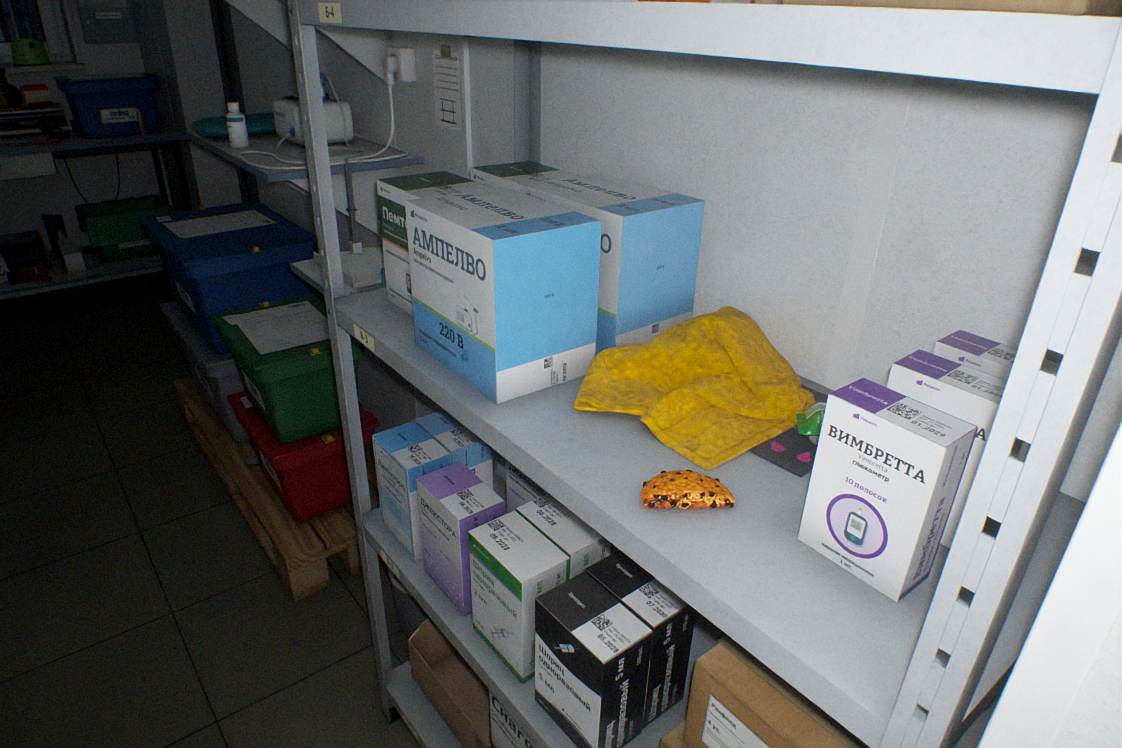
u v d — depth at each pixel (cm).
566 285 85.5
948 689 43.3
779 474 74.4
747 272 98.0
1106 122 29.8
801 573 61.2
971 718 50.3
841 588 59.7
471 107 140.0
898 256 80.6
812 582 60.3
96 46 355.8
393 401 214.0
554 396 88.0
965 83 70.2
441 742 140.1
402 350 98.6
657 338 91.5
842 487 59.8
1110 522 34.1
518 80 121.4
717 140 96.0
